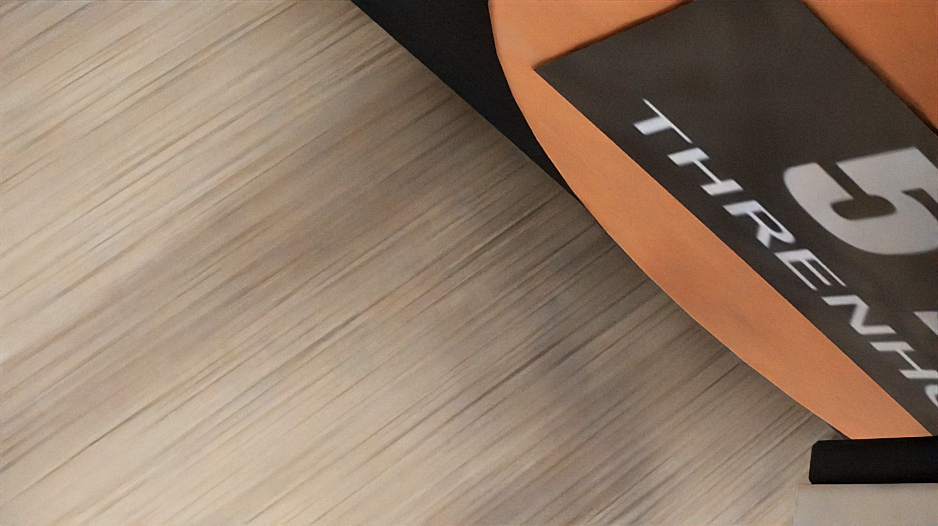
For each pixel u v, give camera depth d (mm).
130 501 101
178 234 103
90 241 101
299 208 106
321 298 106
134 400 101
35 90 101
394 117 108
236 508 103
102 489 100
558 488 110
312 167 106
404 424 107
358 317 106
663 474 113
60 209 101
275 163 105
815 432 117
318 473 105
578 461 111
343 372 106
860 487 69
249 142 105
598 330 112
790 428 116
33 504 99
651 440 113
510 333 110
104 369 101
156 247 102
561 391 111
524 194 111
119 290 102
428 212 108
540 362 110
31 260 100
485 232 110
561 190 112
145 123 103
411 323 108
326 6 107
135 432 101
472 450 108
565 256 111
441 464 108
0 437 99
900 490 66
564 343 111
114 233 102
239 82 105
